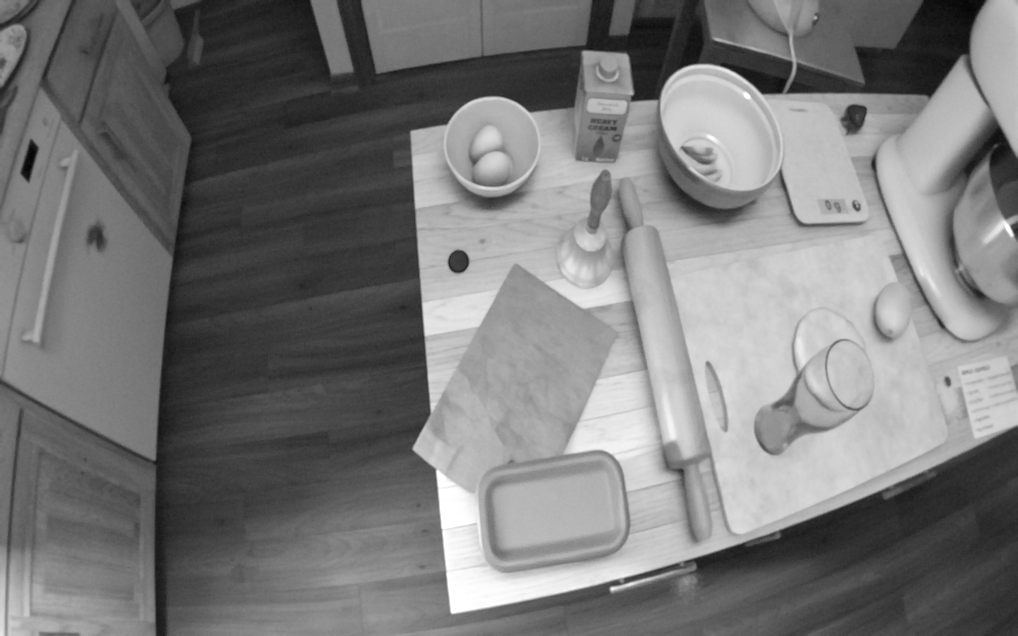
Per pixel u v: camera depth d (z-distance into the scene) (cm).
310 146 194.6
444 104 201.0
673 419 60.9
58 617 87.3
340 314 170.8
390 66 203.5
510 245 74.2
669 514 61.8
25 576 80.0
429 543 146.9
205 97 205.7
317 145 194.7
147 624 120.0
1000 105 54.6
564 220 75.7
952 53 228.1
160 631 134.5
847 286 71.3
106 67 125.3
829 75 105.1
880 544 143.7
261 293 173.4
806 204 75.3
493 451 64.4
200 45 215.6
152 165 152.3
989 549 140.1
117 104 131.7
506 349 68.9
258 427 157.6
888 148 78.3
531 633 138.5
